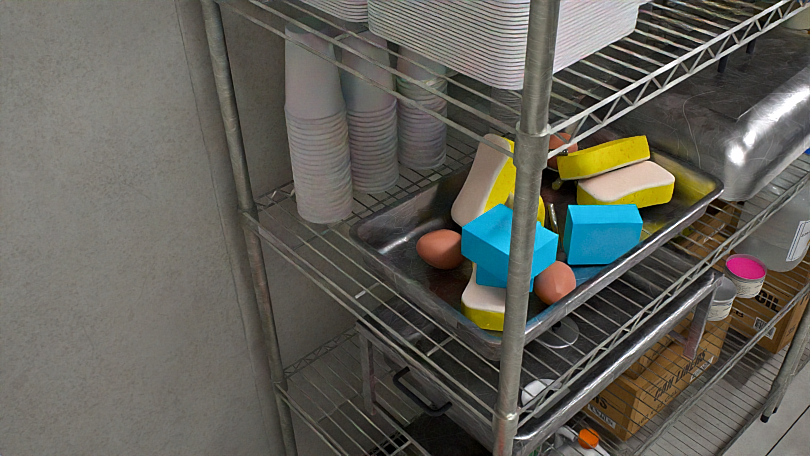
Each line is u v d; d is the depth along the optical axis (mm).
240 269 1431
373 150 1270
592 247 1140
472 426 1249
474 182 1192
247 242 1334
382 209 1178
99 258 1212
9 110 1015
